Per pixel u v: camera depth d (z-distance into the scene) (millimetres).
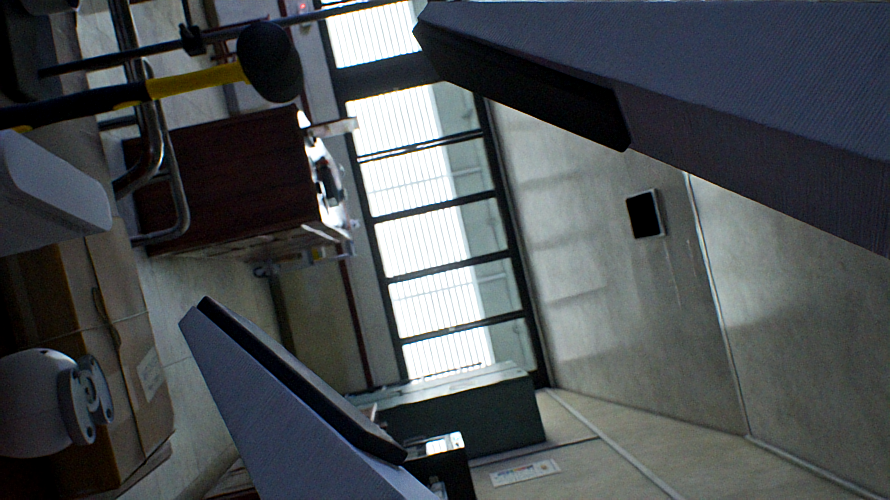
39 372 588
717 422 4740
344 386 7231
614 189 5328
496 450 5379
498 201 7330
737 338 4296
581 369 6594
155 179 2262
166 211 4005
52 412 584
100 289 819
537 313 7295
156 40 5206
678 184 4570
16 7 897
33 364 591
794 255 3467
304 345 7225
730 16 81
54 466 754
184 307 4414
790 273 3540
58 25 1055
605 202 5496
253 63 762
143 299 946
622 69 84
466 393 5380
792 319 3622
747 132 76
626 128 92
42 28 961
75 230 647
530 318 7314
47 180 572
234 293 5724
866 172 69
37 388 581
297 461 80
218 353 92
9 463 692
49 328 746
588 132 95
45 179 569
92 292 800
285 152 4037
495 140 7319
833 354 3331
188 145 4017
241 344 92
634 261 5281
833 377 3375
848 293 3109
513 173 7113
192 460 3953
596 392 6399
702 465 4192
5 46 859
